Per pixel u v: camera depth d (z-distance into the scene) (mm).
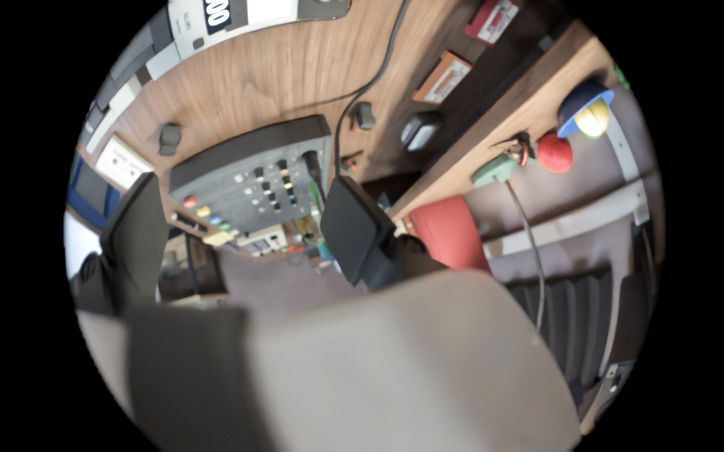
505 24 84
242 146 188
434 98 249
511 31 97
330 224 85
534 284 301
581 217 170
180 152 150
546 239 254
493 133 136
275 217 386
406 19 108
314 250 1250
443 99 255
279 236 551
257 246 550
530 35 87
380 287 66
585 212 160
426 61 176
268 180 250
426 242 352
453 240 358
